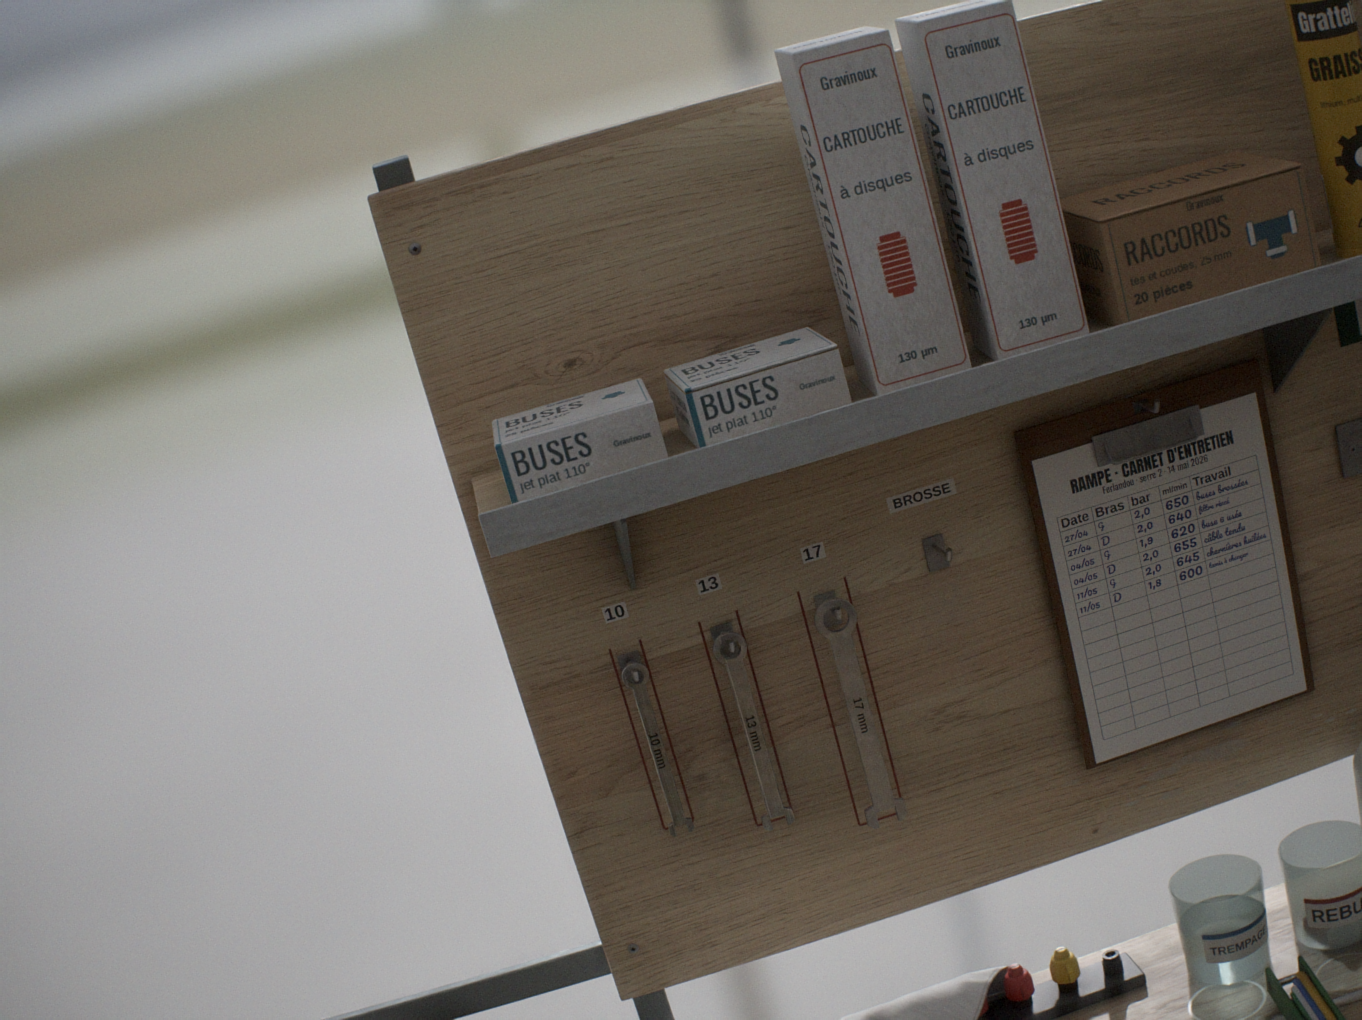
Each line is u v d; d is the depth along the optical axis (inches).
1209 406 65.95
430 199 60.48
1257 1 63.25
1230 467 66.60
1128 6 62.58
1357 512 68.57
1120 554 66.68
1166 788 70.00
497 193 60.79
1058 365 58.15
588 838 66.68
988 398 58.04
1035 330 59.30
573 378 62.66
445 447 62.52
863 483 65.14
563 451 57.90
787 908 68.61
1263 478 66.92
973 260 58.70
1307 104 60.39
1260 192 59.43
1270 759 70.48
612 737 65.90
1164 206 58.91
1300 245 60.13
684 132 61.28
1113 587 66.94
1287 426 67.25
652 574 64.71
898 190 57.63
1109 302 60.00
